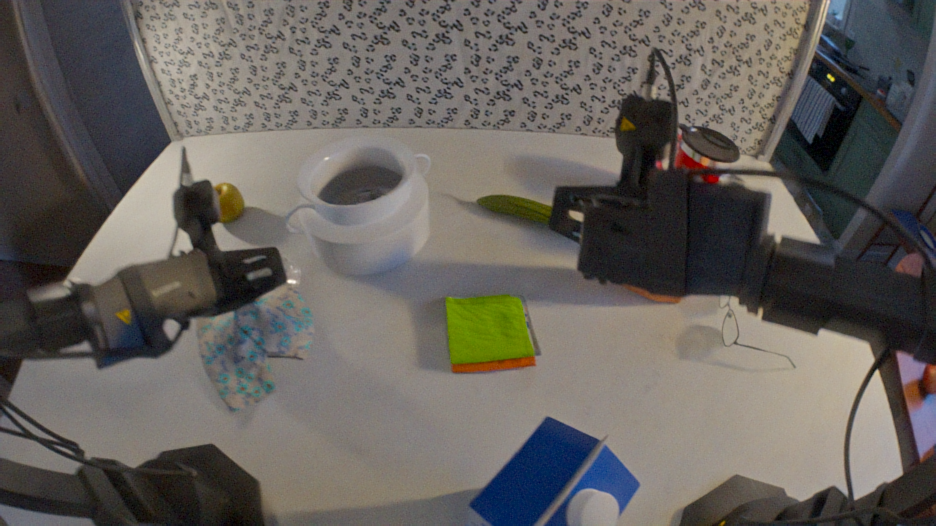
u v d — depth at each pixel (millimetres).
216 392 505
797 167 2185
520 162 846
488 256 670
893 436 382
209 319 559
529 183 798
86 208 1457
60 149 1158
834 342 523
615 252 237
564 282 632
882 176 1381
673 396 495
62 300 195
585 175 817
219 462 430
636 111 304
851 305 136
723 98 793
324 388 516
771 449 425
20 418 420
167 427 462
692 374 515
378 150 683
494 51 791
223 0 708
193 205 369
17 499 143
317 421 485
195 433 461
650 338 558
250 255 415
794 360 512
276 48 802
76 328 197
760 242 177
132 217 765
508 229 712
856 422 420
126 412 469
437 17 745
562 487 217
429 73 840
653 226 213
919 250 121
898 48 1340
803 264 163
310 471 441
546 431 256
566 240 693
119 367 518
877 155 1422
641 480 424
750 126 831
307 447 461
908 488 134
